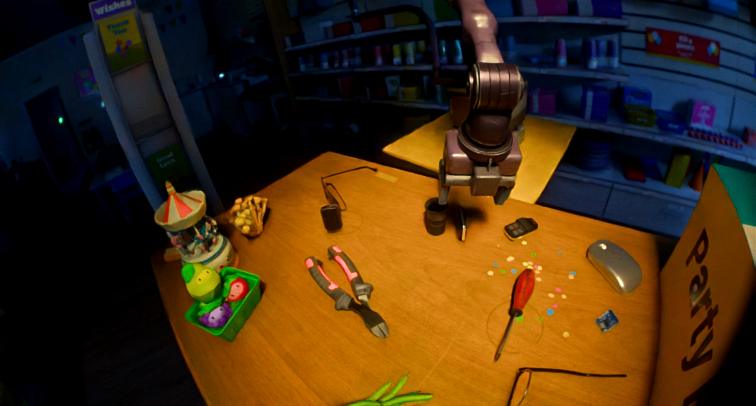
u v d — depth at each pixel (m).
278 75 3.826
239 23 4.057
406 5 0.821
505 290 0.279
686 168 0.475
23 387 0.539
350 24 2.170
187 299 0.406
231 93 3.940
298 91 3.012
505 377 0.176
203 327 0.299
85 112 4.028
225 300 0.344
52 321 1.063
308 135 3.080
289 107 3.964
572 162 1.154
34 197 1.298
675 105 0.591
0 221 0.858
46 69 3.381
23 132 3.233
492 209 0.427
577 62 1.023
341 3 2.393
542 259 0.291
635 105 0.795
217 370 0.274
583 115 1.001
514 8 1.180
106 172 2.312
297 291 0.389
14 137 3.111
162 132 0.815
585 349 0.146
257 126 3.979
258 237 0.539
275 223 0.571
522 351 0.193
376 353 0.265
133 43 0.733
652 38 0.620
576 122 1.030
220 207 1.035
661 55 0.600
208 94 4.975
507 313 0.248
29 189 1.225
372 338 0.286
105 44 0.675
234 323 0.320
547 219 0.351
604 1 0.696
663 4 0.472
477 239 0.380
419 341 0.263
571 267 0.253
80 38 3.707
